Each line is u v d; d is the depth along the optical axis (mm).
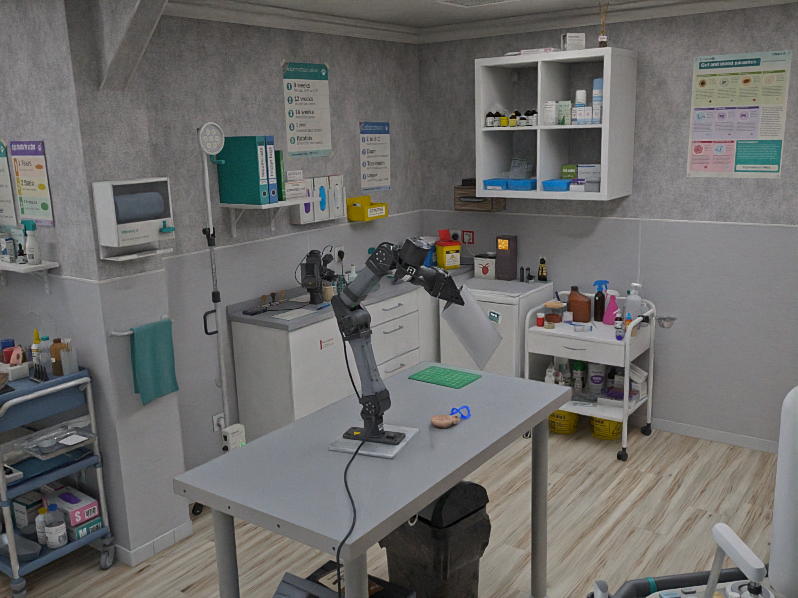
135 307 3146
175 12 3425
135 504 3251
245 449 2343
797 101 3763
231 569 2249
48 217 3113
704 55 3968
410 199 5074
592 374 4457
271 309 3940
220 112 3706
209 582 3139
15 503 3269
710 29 3927
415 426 2478
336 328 3927
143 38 2844
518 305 4352
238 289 3915
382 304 4230
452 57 4831
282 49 3994
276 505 1988
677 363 4368
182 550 3385
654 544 3310
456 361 4609
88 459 3132
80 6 2825
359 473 2155
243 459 2273
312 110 4223
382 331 4257
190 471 2205
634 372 4323
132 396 3181
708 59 3959
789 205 3874
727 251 4088
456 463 2198
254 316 3804
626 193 4254
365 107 4593
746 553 983
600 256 4511
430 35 4859
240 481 2131
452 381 2891
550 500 3719
